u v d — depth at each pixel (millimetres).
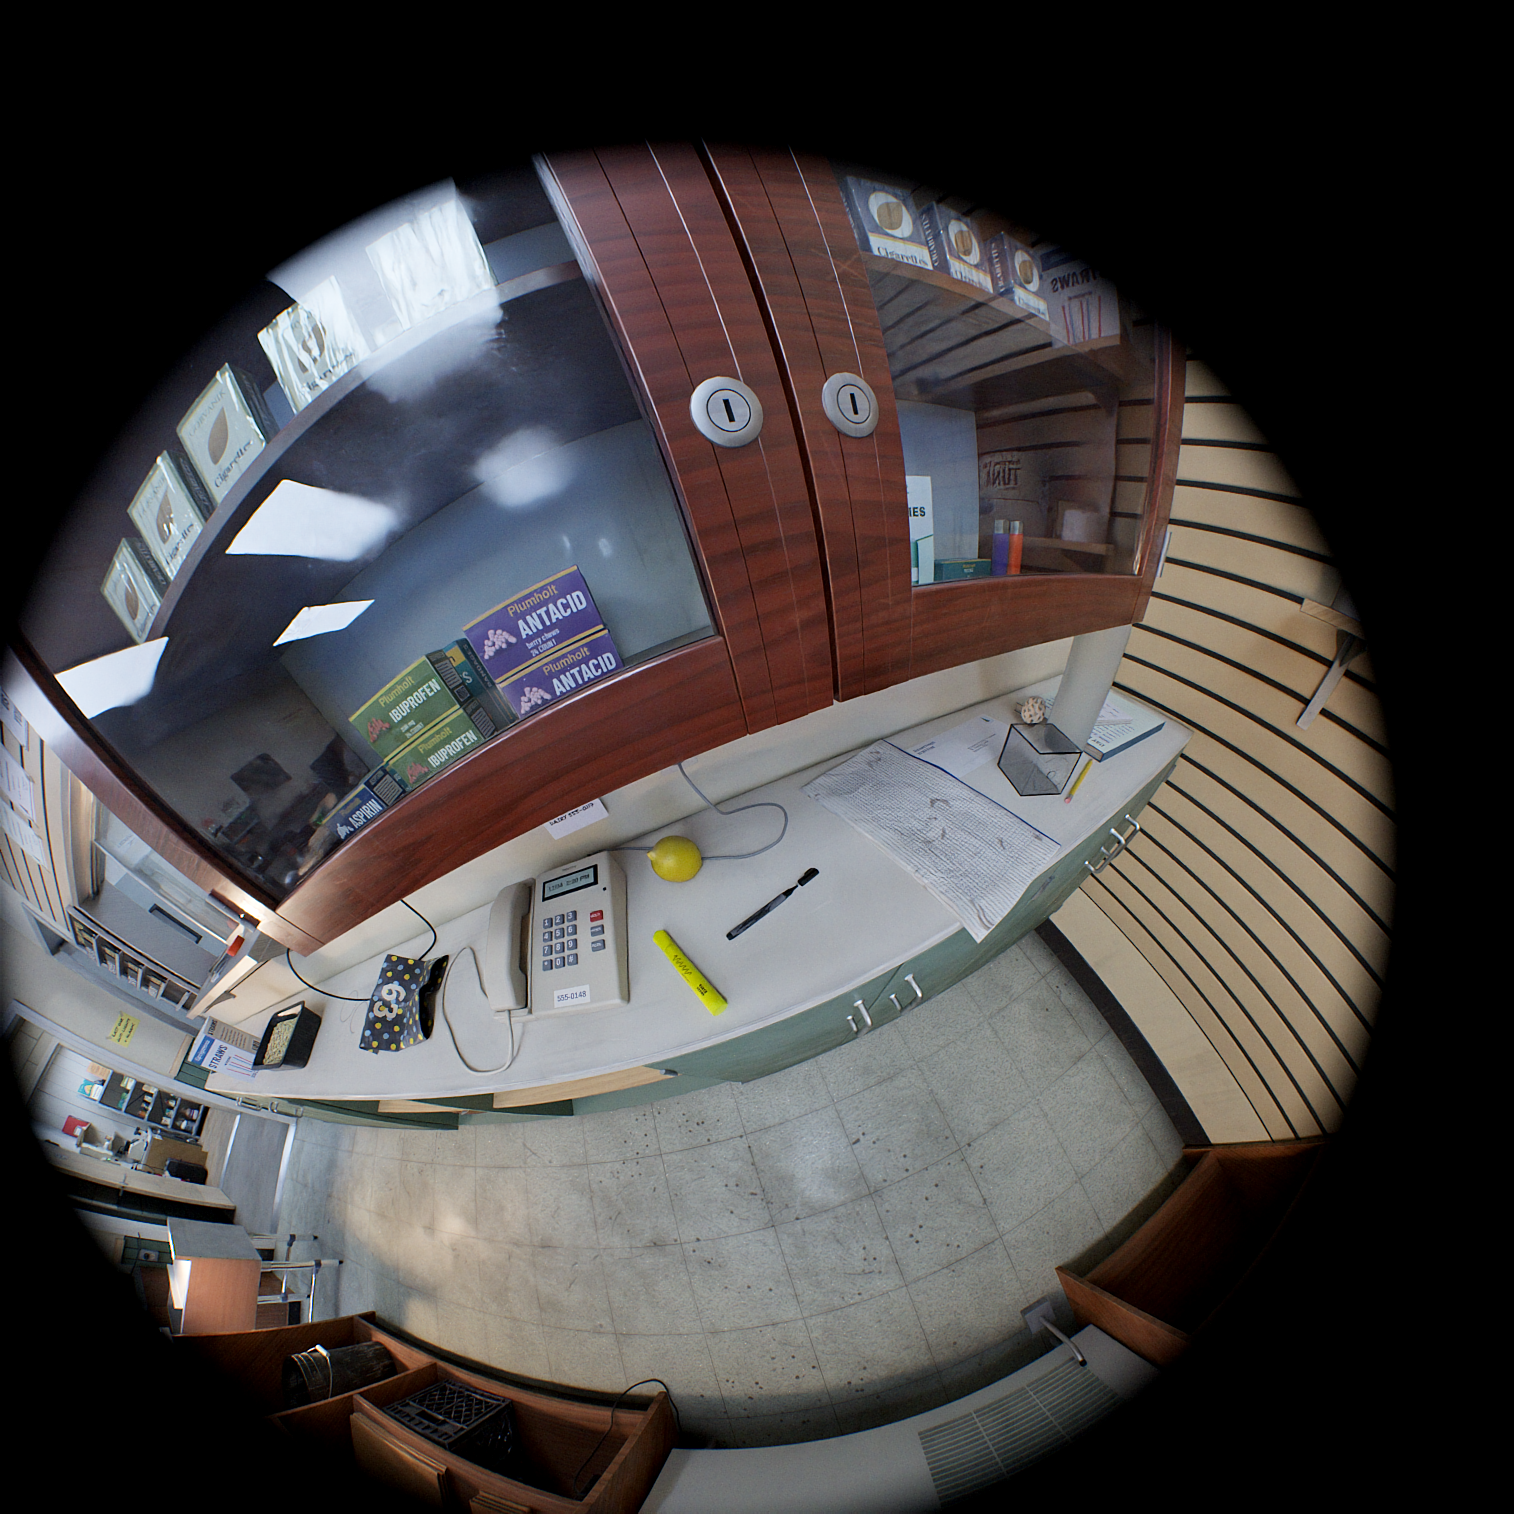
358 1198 746
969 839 313
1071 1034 581
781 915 348
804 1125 771
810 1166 681
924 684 449
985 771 373
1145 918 412
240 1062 367
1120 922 493
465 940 492
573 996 328
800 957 309
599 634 192
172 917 752
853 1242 488
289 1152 920
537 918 398
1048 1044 605
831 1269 451
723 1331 382
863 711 466
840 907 329
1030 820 297
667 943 352
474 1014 379
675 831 503
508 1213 727
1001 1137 516
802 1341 317
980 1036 732
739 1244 570
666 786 486
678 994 324
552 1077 294
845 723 476
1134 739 267
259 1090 365
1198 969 255
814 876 360
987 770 373
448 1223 693
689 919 385
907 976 352
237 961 319
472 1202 761
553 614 173
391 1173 855
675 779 481
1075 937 665
